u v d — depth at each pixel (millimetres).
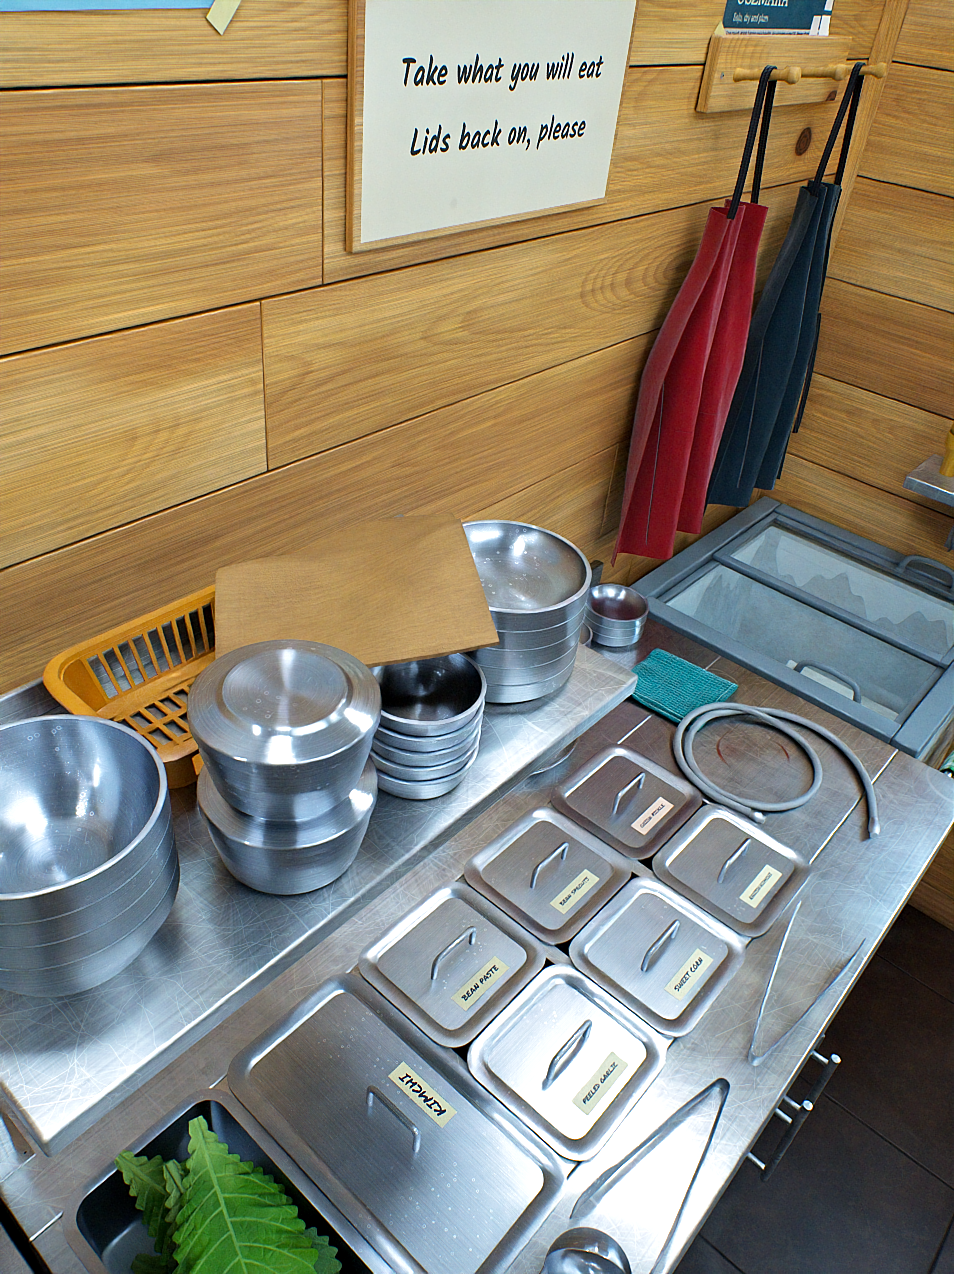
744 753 1398
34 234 704
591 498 1575
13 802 540
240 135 794
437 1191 875
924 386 1787
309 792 532
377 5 819
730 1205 1697
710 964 1099
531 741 731
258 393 936
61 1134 475
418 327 1067
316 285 929
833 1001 1077
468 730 643
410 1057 977
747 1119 958
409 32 857
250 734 519
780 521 2005
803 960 1117
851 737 1450
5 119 654
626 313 1391
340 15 813
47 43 652
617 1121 939
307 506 1064
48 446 791
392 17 836
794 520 2009
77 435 807
